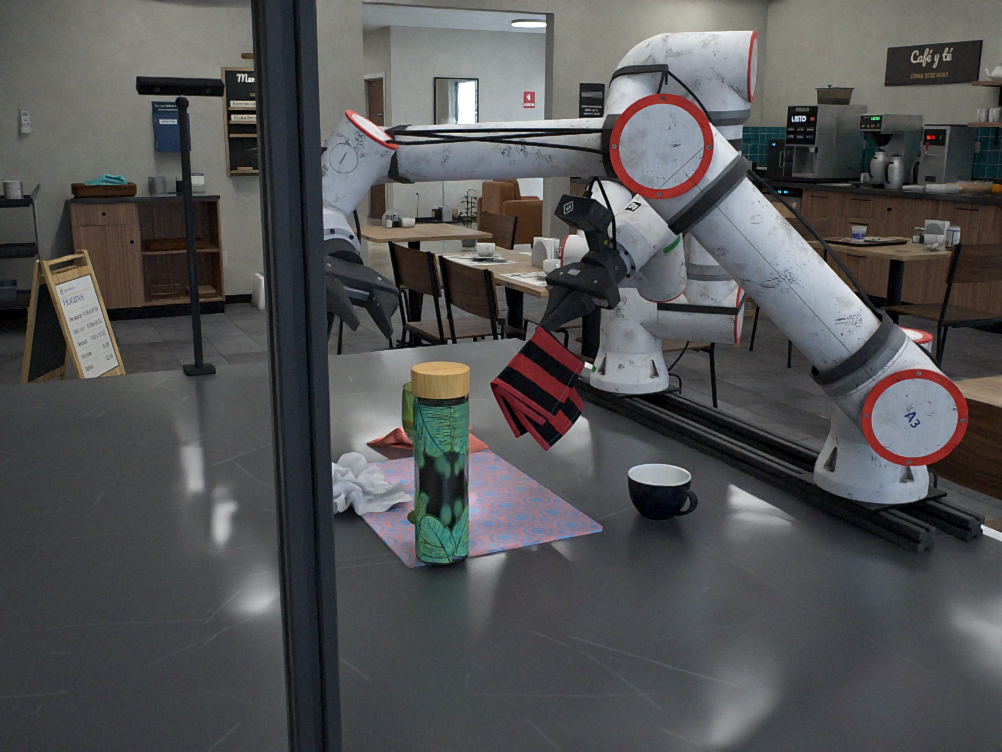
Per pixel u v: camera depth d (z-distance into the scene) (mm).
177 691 905
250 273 7700
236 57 7302
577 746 829
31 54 6719
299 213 375
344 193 1251
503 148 1296
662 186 1113
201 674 934
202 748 822
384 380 2036
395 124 14042
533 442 1638
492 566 1172
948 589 1118
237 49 7292
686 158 1101
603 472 1497
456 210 14394
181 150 1978
